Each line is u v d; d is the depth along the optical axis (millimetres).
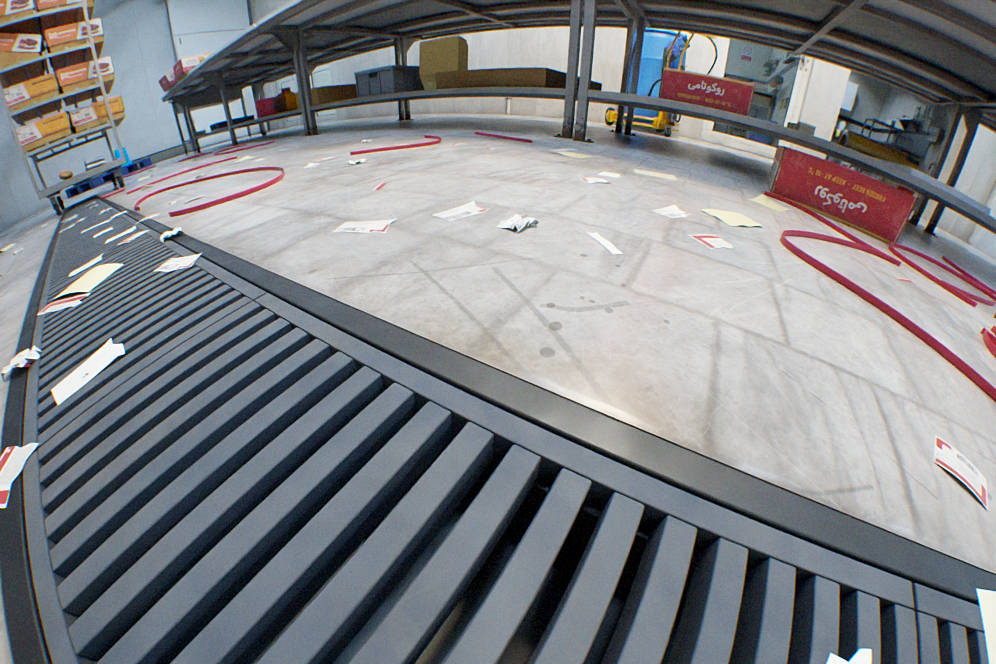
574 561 206
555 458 159
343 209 474
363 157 911
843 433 159
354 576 115
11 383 177
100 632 75
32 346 223
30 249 663
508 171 676
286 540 136
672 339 232
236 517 136
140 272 353
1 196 2396
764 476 144
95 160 1425
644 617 102
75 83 1086
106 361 205
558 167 737
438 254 334
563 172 689
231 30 4418
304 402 188
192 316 255
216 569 108
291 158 1087
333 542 126
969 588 69
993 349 225
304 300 270
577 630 101
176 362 213
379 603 123
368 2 1359
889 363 212
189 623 93
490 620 105
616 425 174
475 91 1436
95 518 111
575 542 189
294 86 5340
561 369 207
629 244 369
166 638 84
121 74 3304
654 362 212
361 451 167
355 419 175
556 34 2900
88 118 1284
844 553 107
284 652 89
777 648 84
